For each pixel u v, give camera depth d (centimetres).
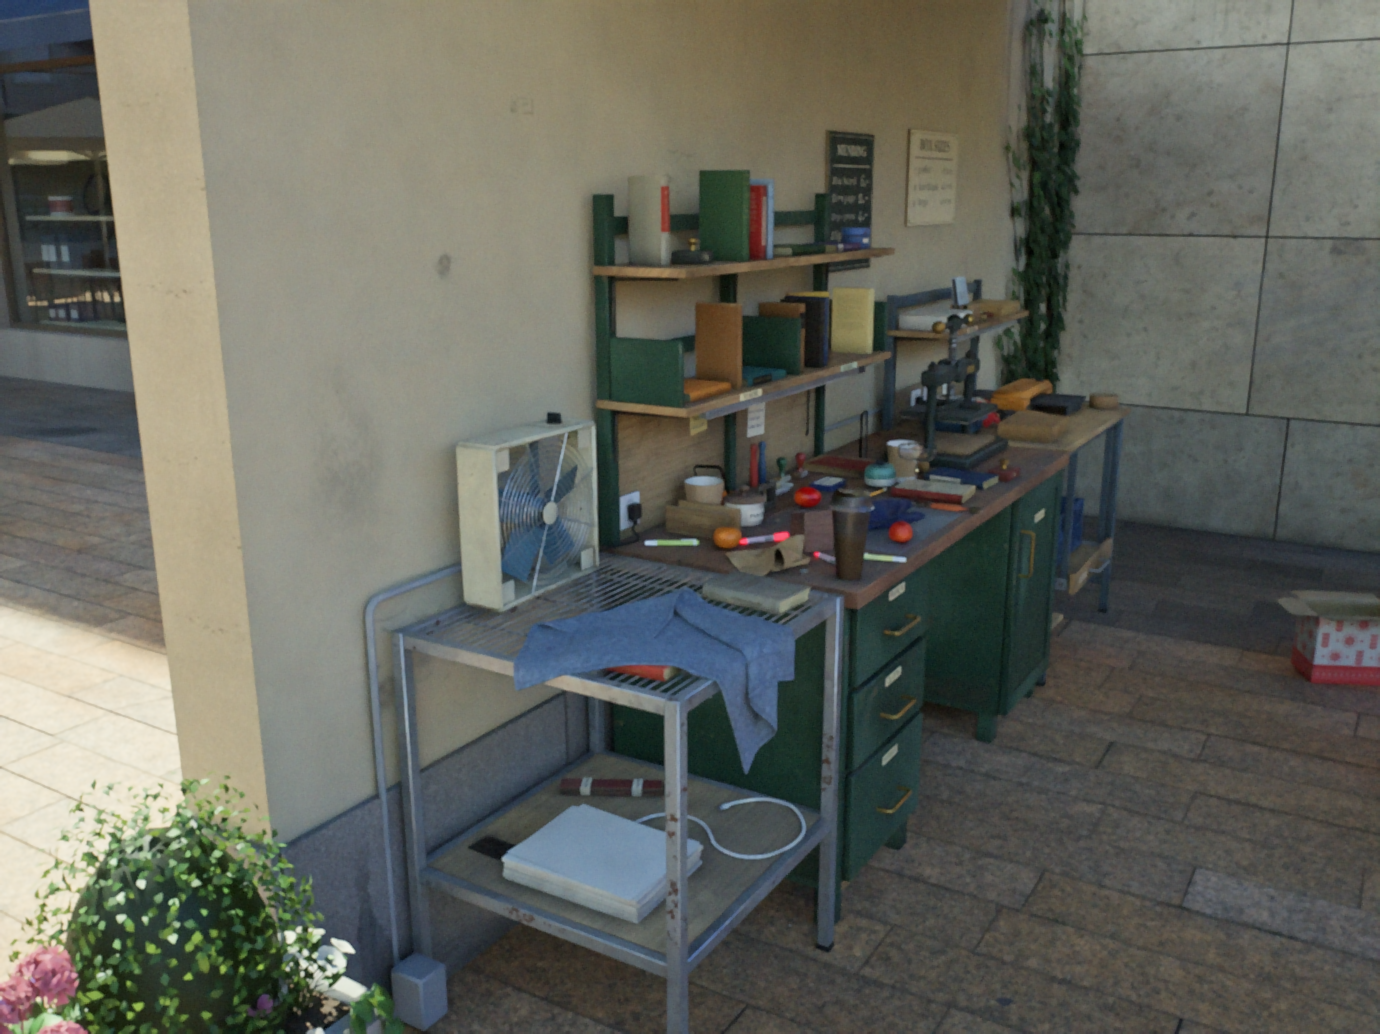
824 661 272.6
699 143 317.6
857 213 404.0
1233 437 607.4
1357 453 579.9
